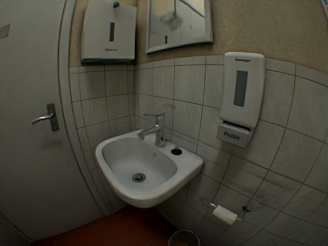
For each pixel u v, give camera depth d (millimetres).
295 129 212
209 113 430
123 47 538
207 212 534
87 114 611
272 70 232
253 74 214
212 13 303
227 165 413
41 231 406
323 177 121
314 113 155
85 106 591
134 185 501
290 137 227
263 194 306
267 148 290
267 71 244
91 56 448
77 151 609
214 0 271
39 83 380
